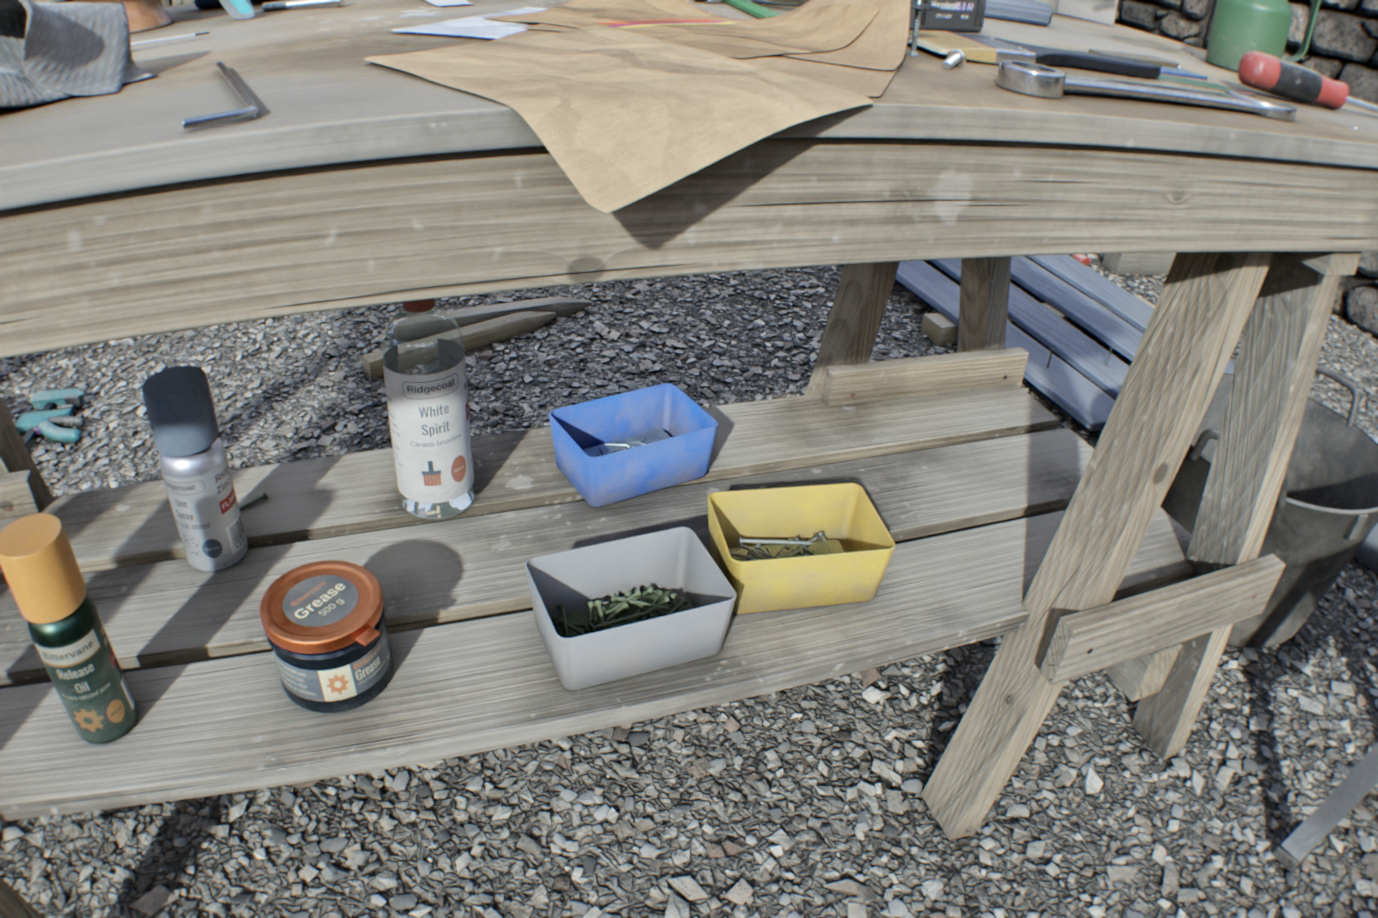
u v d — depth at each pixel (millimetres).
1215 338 692
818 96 420
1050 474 1111
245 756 702
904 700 1190
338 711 749
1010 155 476
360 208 389
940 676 1229
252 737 720
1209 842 980
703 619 792
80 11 438
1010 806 1043
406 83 424
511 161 399
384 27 607
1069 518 848
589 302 2126
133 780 667
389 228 398
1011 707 915
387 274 409
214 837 947
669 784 1064
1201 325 701
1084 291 2304
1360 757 1087
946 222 487
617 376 1889
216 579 879
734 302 2221
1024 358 1288
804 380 1907
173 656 797
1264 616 1218
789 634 861
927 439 1168
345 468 1053
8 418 954
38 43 407
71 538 914
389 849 963
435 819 1001
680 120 388
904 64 543
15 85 405
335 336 1980
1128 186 512
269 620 717
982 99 463
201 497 839
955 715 1171
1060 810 1036
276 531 949
